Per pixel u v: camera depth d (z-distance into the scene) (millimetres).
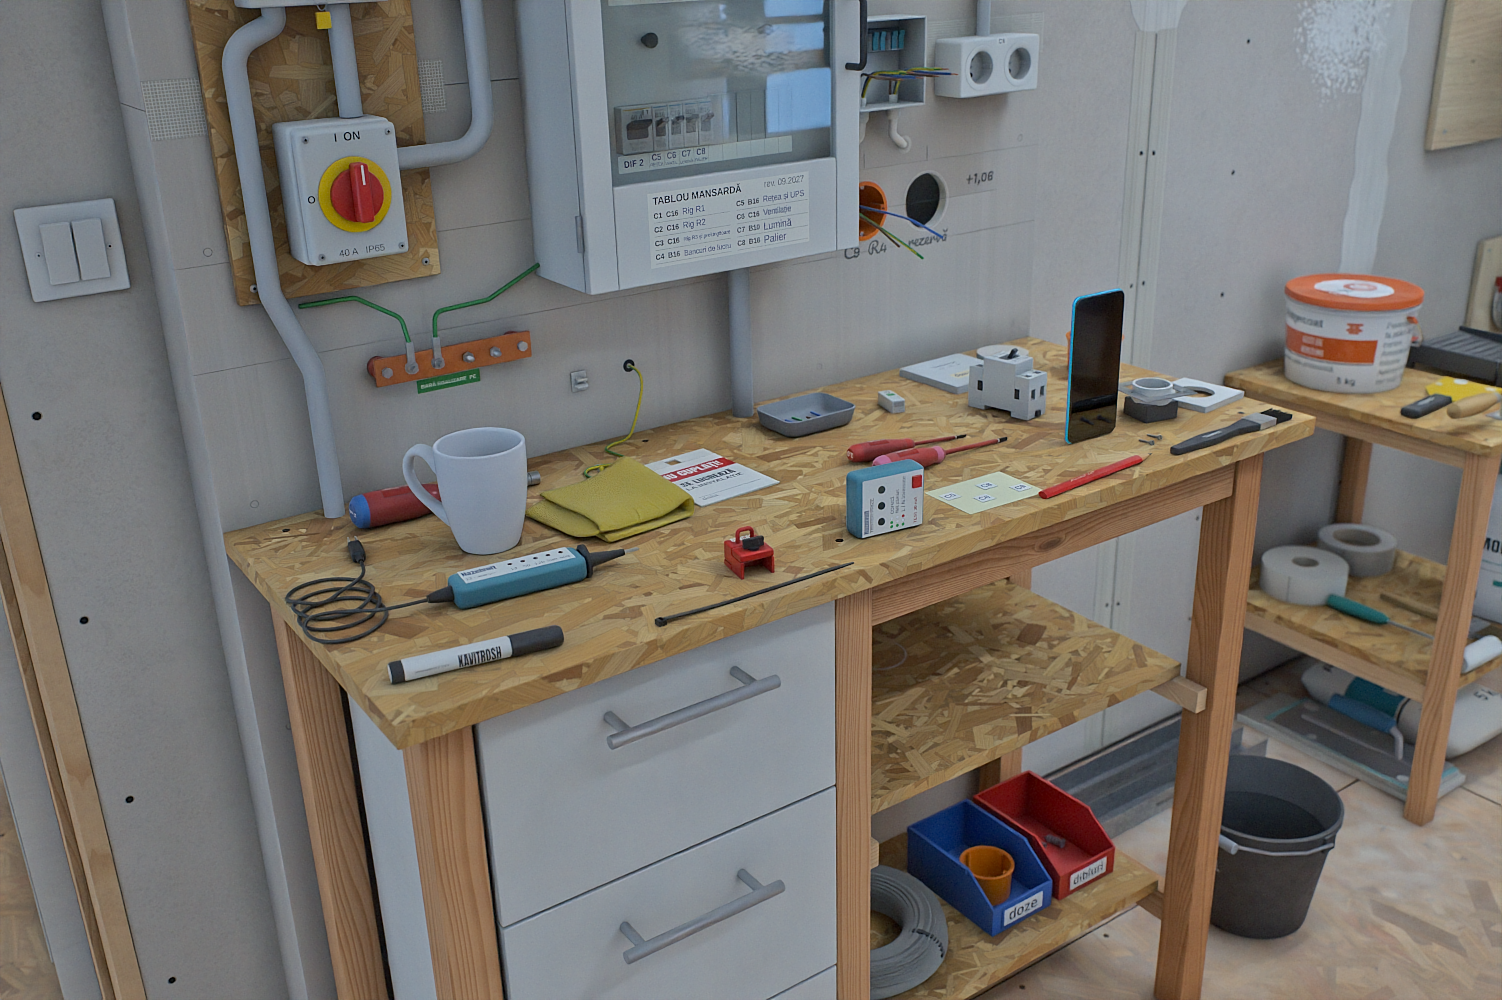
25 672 1475
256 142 1247
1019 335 1924
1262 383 2320
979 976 1716
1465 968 1965
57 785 1529
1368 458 2653
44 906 1646
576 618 1173
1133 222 2138
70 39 1259
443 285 1424
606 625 1160
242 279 1296
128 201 1326
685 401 1637
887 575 1268
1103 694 1676
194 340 1300
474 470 1252
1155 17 2034
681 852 1275
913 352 1821
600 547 1308
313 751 1431
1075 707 1650
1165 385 1602
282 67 1262
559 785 1169
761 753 1293
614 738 1135
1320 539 2591
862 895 1444
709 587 1221
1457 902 2096
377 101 1319
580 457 1536
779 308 1676
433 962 1203
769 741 1294
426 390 1446
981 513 1357
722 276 1615
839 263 1707
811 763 1335
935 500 1391
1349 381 2248
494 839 1147
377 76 1312
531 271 1462
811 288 1694
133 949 1551
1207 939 2036
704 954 1328
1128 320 2198
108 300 1341
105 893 1513
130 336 1362
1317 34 2257
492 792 1132
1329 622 2382
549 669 1093
